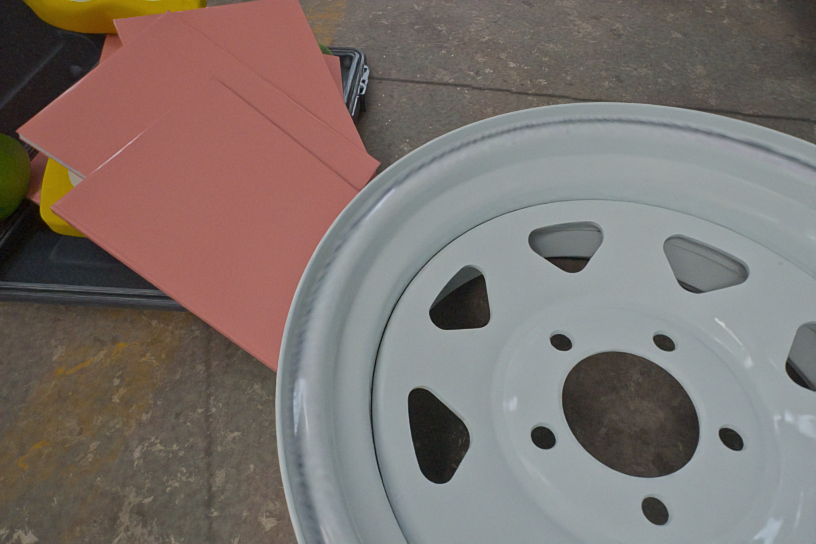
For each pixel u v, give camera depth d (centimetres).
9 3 56.0
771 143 34.5
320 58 50.6
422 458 38.0
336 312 28.1
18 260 48.2
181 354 43.6
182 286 37.7
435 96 65.3
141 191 38.7
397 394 29.3
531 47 71.9
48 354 43.9
